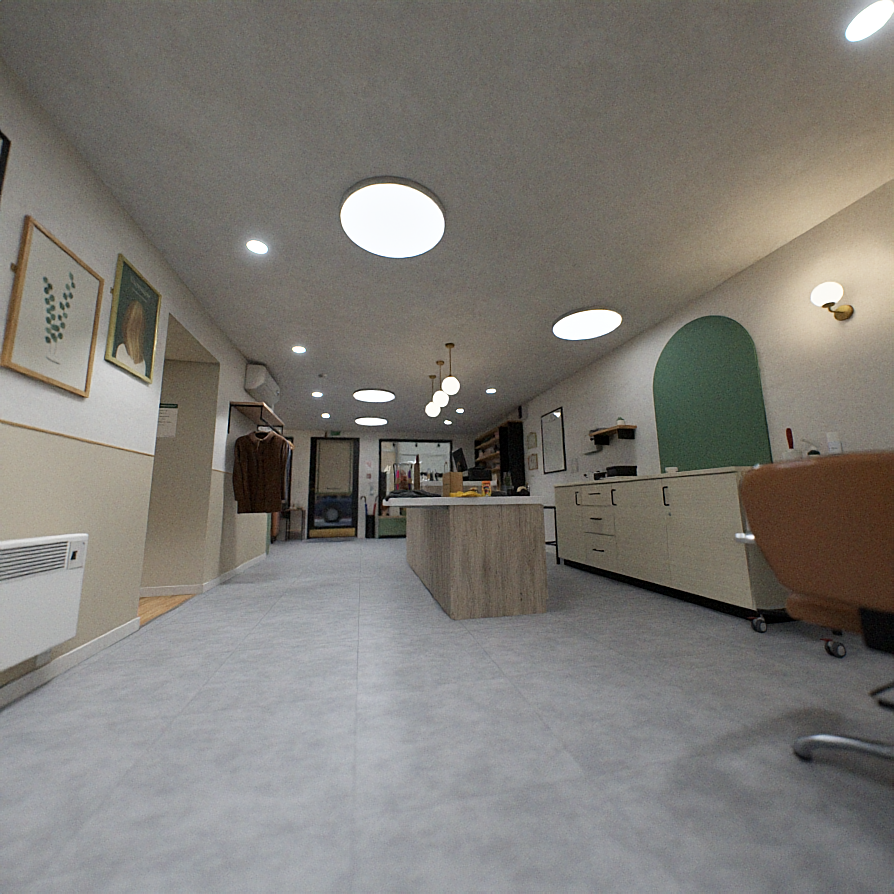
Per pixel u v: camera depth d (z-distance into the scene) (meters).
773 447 2.495
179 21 1.278
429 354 4.178
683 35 1.338
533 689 1.476
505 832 0.839
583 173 1.896
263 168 1.841
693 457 3.074
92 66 1.405
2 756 1.123
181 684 1.561
